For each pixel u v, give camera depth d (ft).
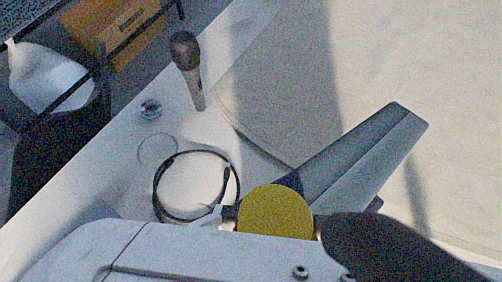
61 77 5.492
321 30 2.164
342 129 1.711
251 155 1.721
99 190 1.739
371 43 2.031
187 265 0.413
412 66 1.881
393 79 1.845
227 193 1.619
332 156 0.794
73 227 1.641
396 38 2.020
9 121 4.756
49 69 5.372
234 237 0.477
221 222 0.612
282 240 0.472
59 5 6.880
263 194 0.621
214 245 0.457
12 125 4.827
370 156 0.766
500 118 1.626
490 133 1.588
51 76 5.366
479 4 2.078
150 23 6.212
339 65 1.968
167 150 1.819
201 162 1.742
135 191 1.703
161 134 1.889
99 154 1.874
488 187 1.450
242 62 2.102
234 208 0.640
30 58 5.540
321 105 1.822
